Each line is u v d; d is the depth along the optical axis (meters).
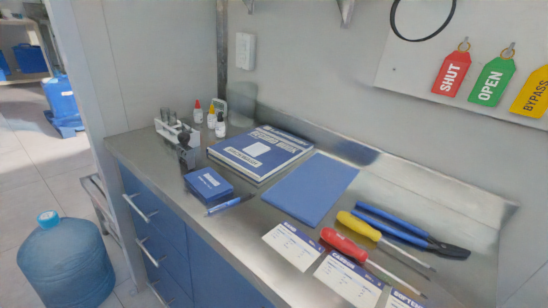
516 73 0.476
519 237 0.584
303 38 0.768
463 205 0.623
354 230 0.536
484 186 0.595
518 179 0.550
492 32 0.478
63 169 1.954
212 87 1.052
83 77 0.700
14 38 3.493
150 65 0.826
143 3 0.740
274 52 0.856
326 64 0.749
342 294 0.416
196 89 0.997
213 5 0.908
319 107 0.814
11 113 2.665
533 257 0.580
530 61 0.459
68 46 0.649
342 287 0.426
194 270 0.698
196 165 0.697
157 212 0.723
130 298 1.186
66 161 2.046
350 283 0.434
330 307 0.397
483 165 0.583
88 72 0.704
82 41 0.669
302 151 0.793
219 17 0.944
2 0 3.280
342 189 0.663
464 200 0.618
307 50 0.773
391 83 0.623
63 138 2.343
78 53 0.670
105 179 0.862
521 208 0.564
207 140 0.828
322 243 0.506
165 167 0.674
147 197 0.751
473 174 0.601
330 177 0.704
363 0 0.628
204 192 0.579
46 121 2.593
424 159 0.661
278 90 0.900
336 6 0.674
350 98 0.736
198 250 0.626
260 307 0.509
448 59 0.518
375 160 0.734
